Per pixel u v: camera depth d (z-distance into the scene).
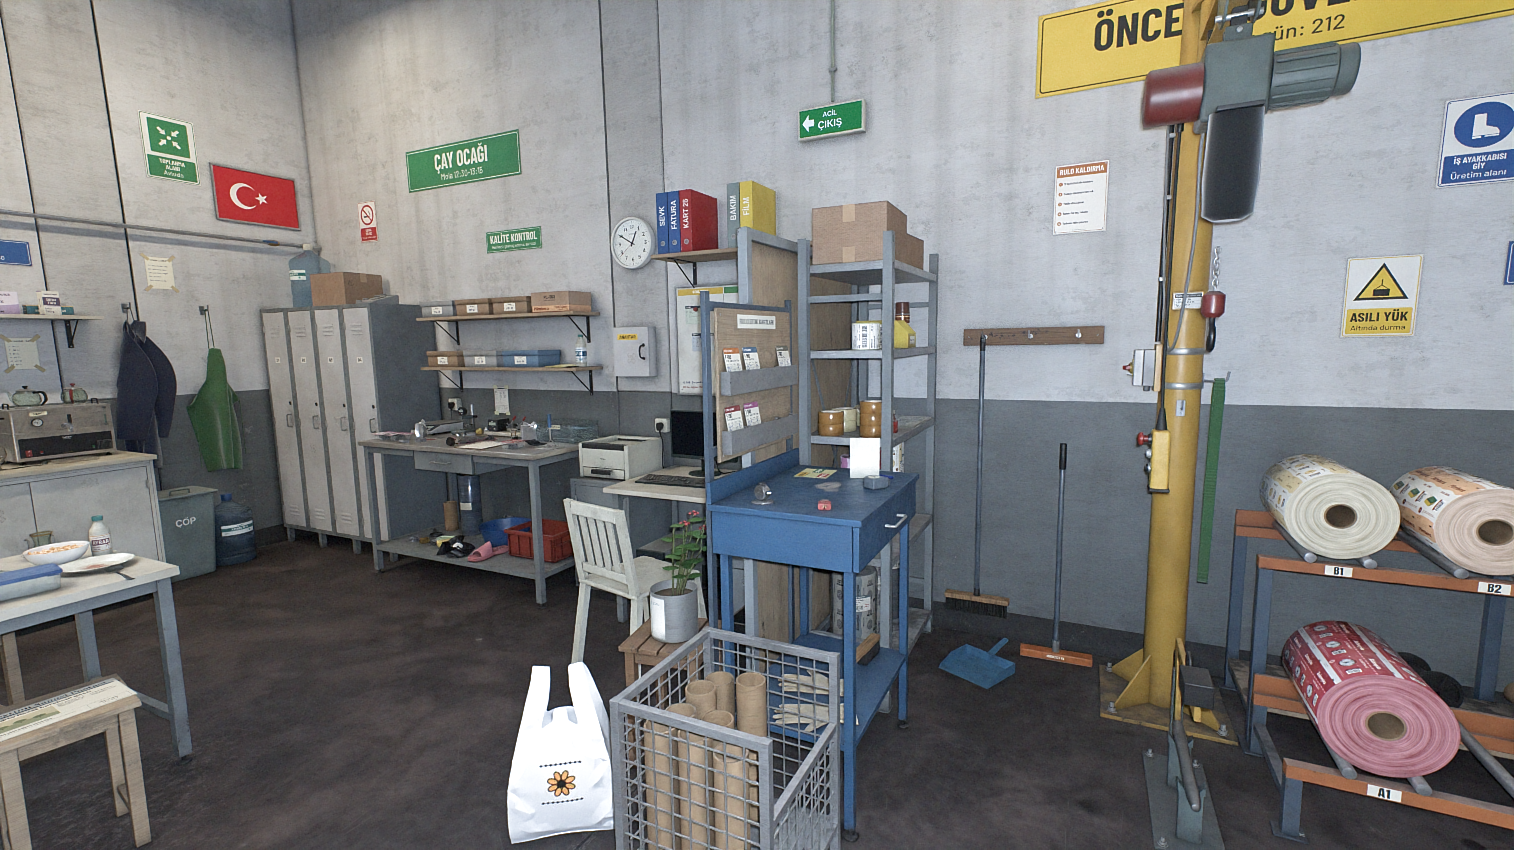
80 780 2.412
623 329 4.067
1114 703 2.683
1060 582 3.086
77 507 3.814
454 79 4.548
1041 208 3.044
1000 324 3.181
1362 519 2.282
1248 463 2.815
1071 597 3.189
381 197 5.020
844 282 3.148
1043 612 3.255
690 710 1.851
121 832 2.147
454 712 2.780
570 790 2.012
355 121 5.043
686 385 3.997
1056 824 2.086
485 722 2.702
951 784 2.276
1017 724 2.618
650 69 3.862
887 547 2.634
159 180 4.526
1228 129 1.741
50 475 3.712
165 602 2.410
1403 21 2.453
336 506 4.940
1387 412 2.601
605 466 3.868
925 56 3.187
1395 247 2.534
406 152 4.839
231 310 4.921
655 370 4.080
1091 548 3.124
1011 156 3.074
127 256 4.394
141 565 2.438
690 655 2.249
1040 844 2.006
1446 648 2.612
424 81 4.675
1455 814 1.851
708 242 3.696
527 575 3.855
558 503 4.600
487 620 3.695
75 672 3.219
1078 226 2.984
